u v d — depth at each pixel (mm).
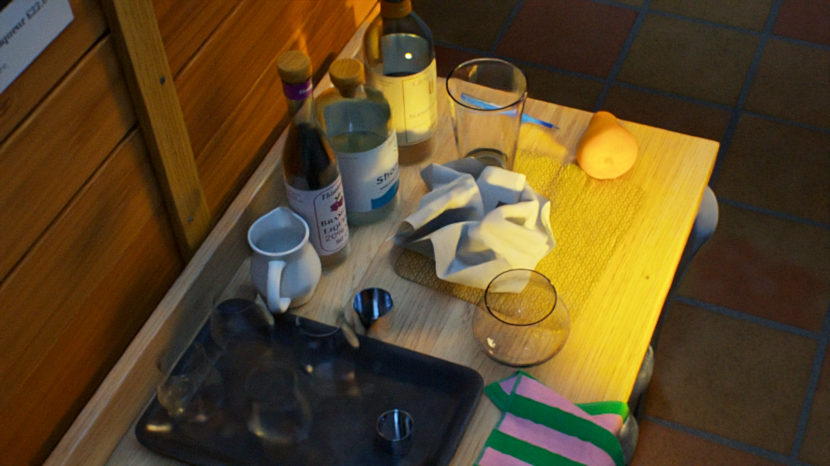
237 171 1347
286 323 1238
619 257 1304
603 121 1378
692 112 2745
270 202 1337
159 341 1180
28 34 923
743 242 2475
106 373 1199
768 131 2695
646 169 1394
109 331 1180
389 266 1306
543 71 2858
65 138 1013
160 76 1100
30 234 1006
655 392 2233
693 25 2957
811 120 2714
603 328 1240
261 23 1296
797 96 2770
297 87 1106
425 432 1159
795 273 2415
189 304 1219
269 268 1194
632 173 1390
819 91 2779
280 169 1337
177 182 1190
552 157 1412
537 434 1154
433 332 1244
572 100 2786
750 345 2299
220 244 1247
